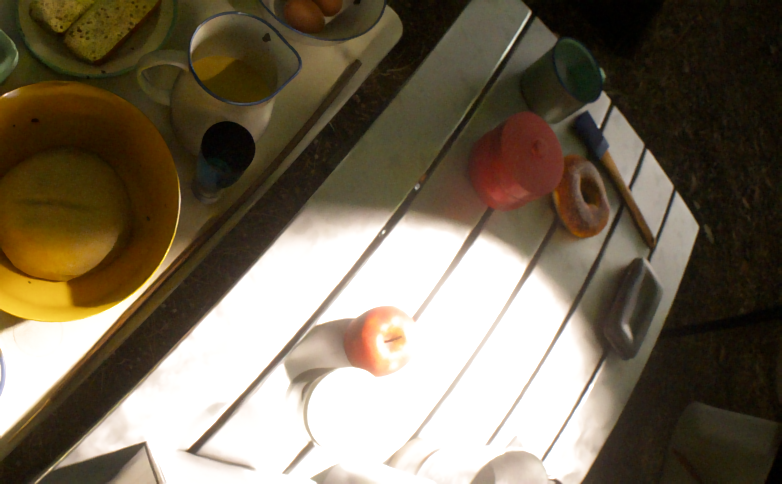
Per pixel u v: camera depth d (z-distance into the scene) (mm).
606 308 584
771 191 1425
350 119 1472
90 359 675
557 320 583
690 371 1281
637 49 1548
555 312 585
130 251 679
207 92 585
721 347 1290
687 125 1482
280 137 741
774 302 1318
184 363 582
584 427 551
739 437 676
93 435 566
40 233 642
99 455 562
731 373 1269
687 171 1442
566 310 585
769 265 1354
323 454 558
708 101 1506
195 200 723
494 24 671
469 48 662
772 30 1623
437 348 580
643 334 550
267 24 600
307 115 747
